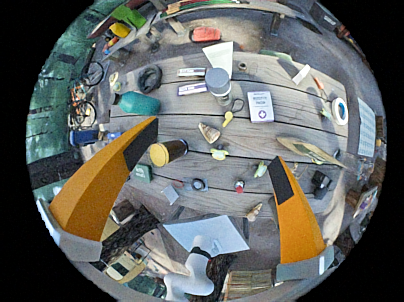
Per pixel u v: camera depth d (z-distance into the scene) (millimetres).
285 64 275
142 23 694
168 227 591
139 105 300
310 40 624
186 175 415
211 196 401
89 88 1866
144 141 51
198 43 1052
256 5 359
